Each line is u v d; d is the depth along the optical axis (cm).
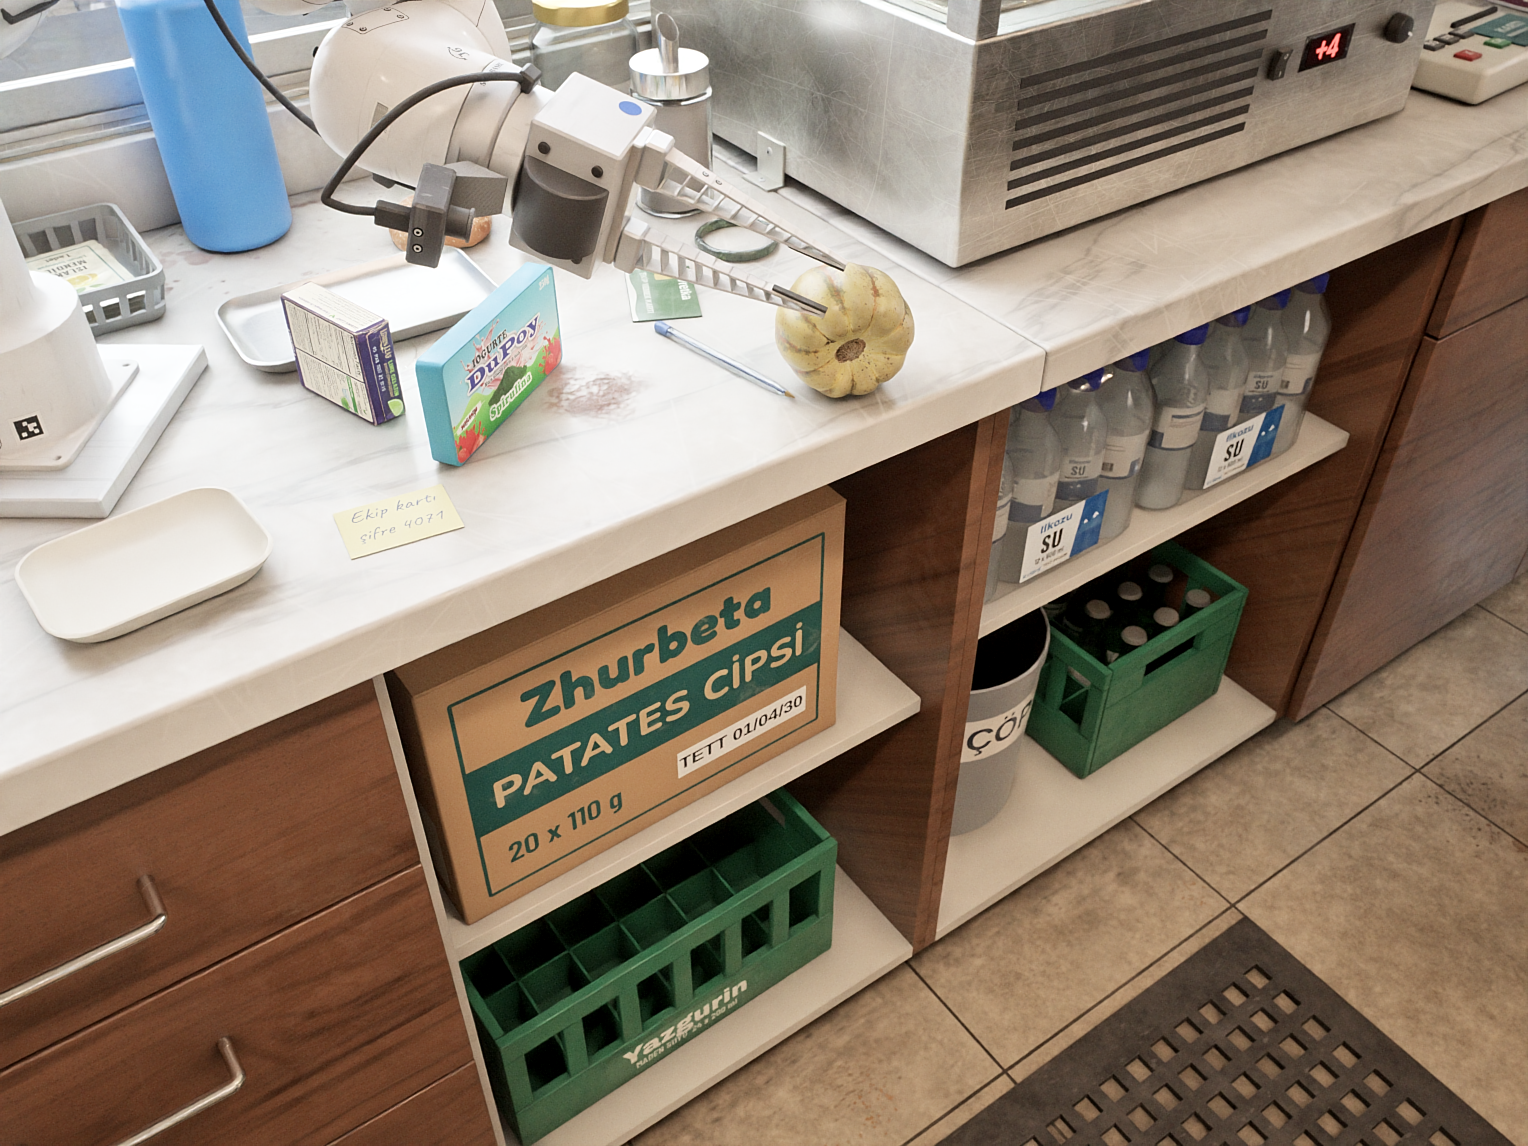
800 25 108.6
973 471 107.2
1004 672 165.5
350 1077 98.4
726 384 93.1
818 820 158.7
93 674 70.5
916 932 148.3
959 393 93.3
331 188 62.0
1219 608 165.9
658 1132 145.2
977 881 156.9
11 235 80.3
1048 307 101.7
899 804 139.6
